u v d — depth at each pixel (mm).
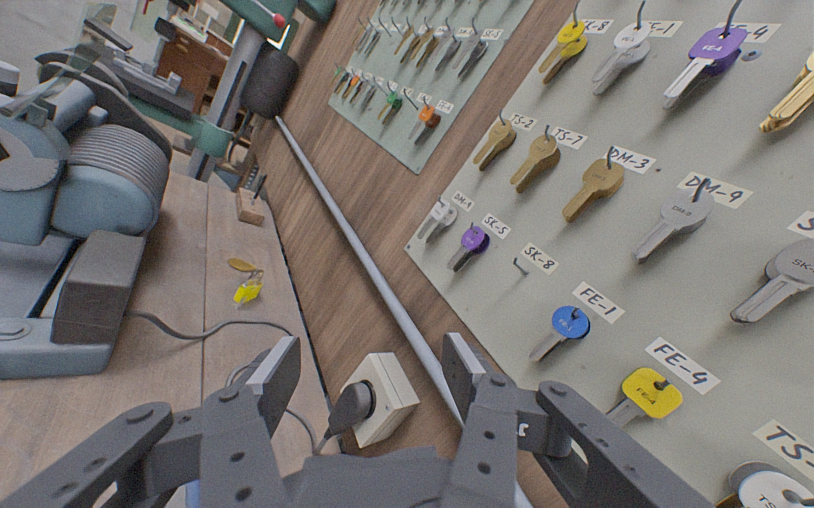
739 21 189
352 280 430
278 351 104
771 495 124
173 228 495
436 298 311
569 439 83
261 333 427
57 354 237
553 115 266
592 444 66
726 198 173
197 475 71
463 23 394
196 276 439
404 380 306
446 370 125
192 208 576
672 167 195
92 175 292
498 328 253
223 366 350
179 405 289
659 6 225
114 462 55
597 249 214
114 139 354
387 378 293
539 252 244
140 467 64
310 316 492
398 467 58
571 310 198
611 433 69
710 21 200
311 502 50
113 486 219
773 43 175
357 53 631
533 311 236
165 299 376
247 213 642
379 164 457
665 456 164
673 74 208
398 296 353
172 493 71
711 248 172
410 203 380
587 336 205
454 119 359
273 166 877
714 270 169
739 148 174
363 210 457
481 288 274
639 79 223
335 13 824
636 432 175
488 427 63
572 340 211
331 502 51
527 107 288
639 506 55
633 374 166
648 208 199
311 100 778
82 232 312
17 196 260
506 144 288
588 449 67
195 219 553
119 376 278
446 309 298
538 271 241
